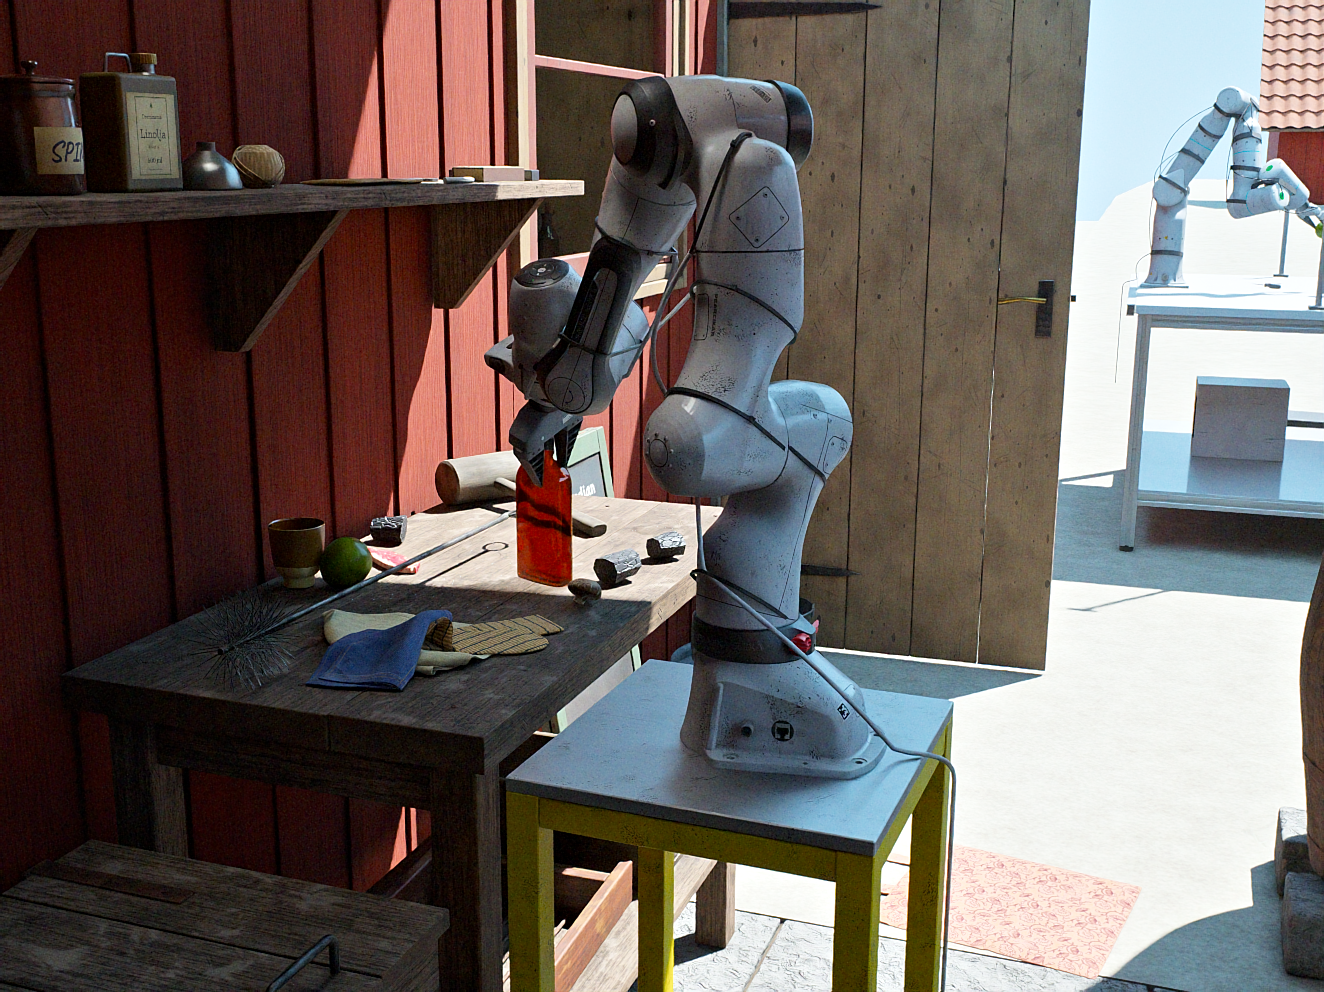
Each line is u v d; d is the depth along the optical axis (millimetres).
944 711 1688
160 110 1644
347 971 1441
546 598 2053
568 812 1487
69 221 1398
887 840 1430
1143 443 6171
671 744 1589
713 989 2541
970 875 2932
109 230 1806
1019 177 3823
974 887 2884
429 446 2622
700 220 1475
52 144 1478
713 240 1459
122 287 1837
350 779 1700
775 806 1439
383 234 2415
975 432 4000
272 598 2050
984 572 4075
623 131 1491
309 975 1432
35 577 1737
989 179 3848
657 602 2060
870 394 4066
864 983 1401
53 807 1797
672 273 1734
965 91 3819
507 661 1797
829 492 4163
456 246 2532
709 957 2643
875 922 1402
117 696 1723
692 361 1484
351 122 2297
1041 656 4076
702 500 4163
